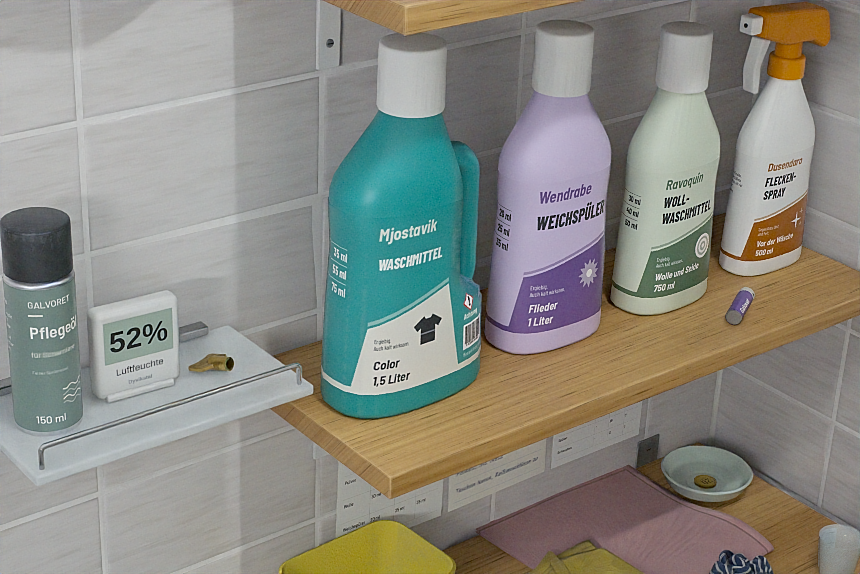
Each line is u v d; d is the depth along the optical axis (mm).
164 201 1212
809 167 1488
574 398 1284
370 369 1222
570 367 1329
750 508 1629
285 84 1242
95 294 1205
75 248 1180
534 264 1308
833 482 1635
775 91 1437
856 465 1606
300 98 1255
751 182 1457
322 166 1294
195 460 1324
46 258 1073
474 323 1271
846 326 1574
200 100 1201
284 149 1263
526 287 1316
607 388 1300
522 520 1586
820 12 1426
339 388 1237
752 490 1659
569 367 1328
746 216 1469
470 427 1239
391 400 1238
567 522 1582
